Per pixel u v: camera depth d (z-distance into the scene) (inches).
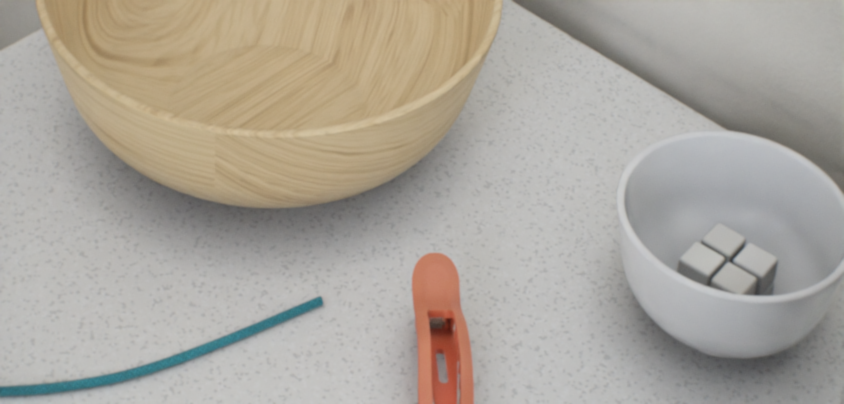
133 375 32.62
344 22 39.81
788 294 32.09
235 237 35.63
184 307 34.12
